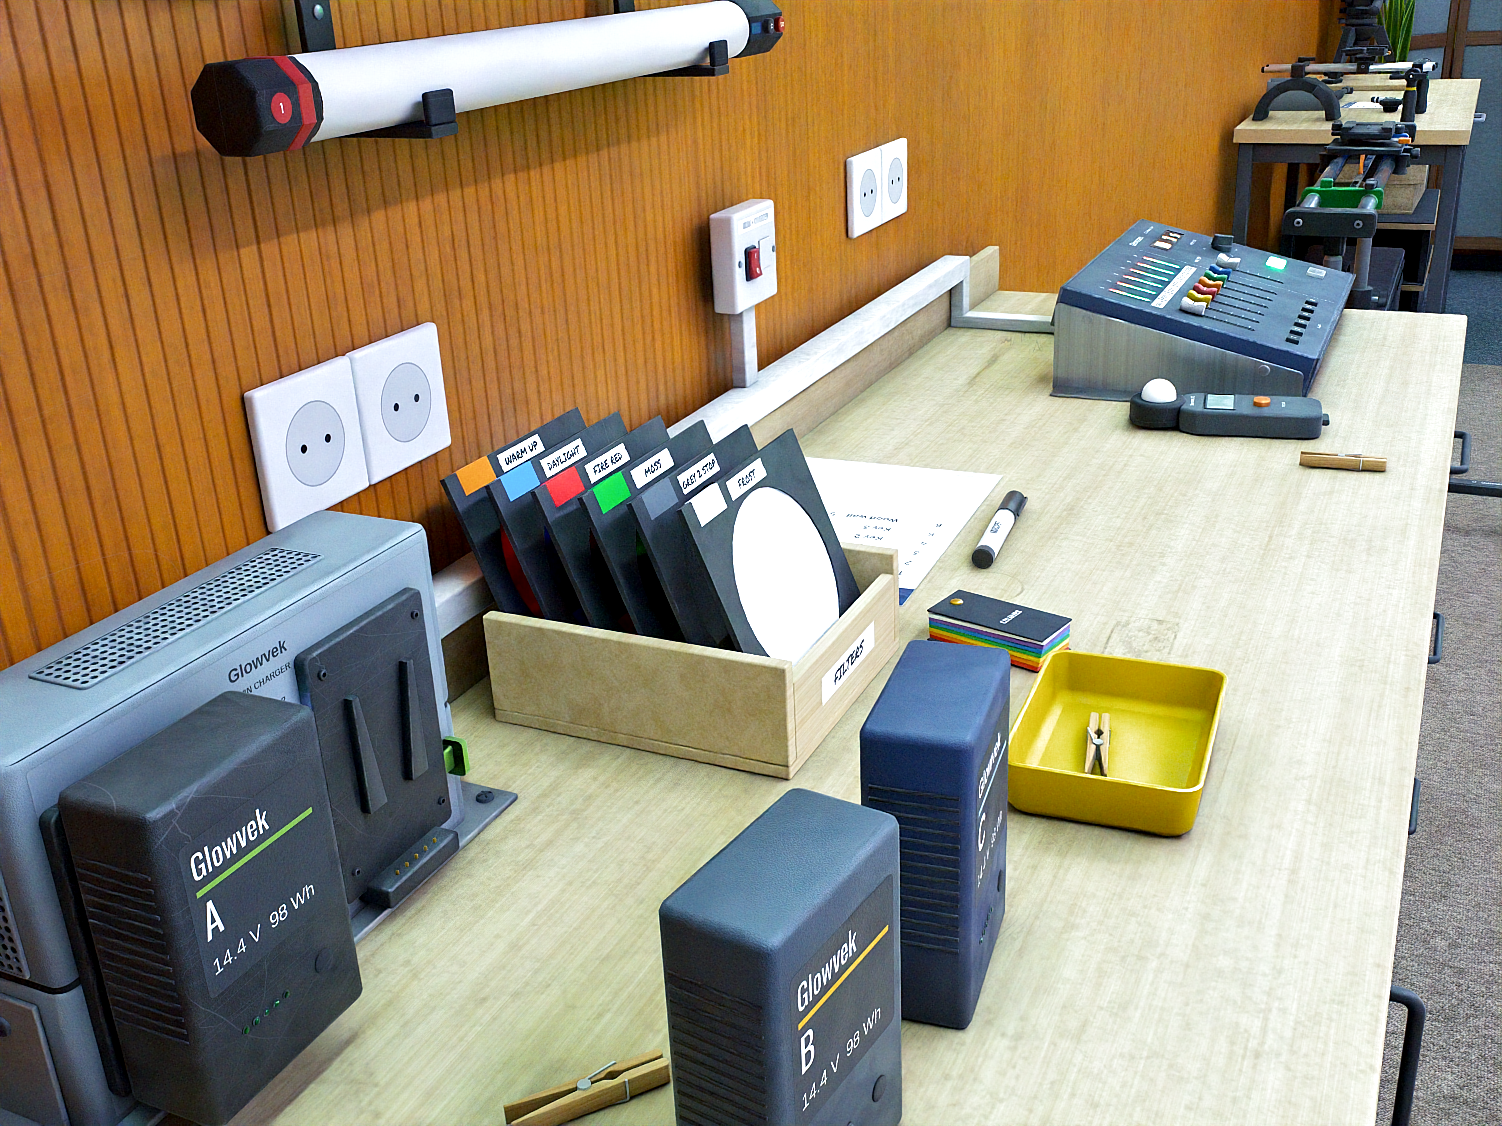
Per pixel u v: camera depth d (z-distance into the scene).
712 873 0.539
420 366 0.953
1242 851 0.795
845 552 1.018
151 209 0.755
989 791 0.668
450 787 0.834
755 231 1.302
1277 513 1.240
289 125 0.712
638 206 1.195
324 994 0.655
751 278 1.296
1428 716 2.708
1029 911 0.755
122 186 0.737
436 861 0.793
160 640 0.661
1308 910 0.746
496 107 1.007
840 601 0.994
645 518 0.884
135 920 0.575
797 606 0.949
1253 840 0.804
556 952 0.742
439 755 0.808
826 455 1.430
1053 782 0.817
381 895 0.762
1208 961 0.713
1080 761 0.880
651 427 1.023
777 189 1.429
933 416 1.529
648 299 1.228
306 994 0.644
